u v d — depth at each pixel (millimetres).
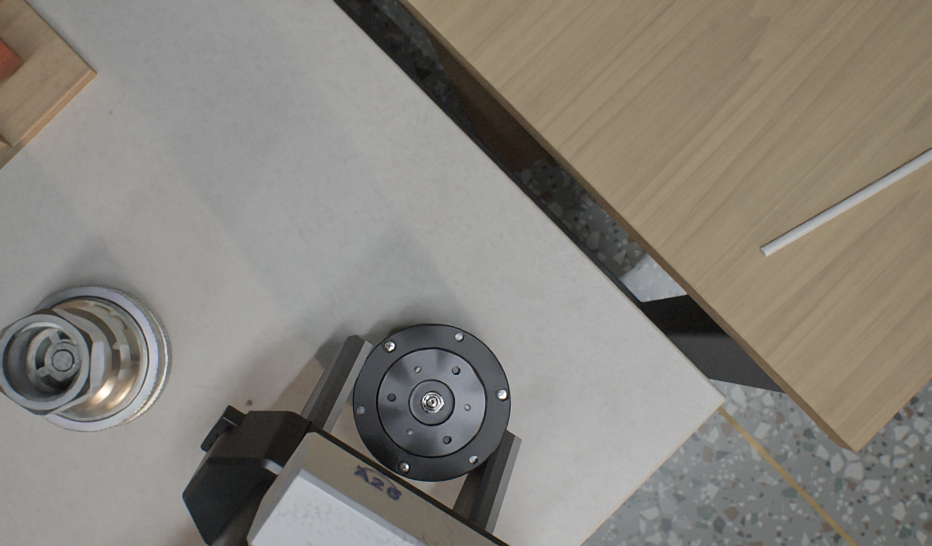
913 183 584
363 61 586
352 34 587
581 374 582
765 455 1338
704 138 585
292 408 582
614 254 1344
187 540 580
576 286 583
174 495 581
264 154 585
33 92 576
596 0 587
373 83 586
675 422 581
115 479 581
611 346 582
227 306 583
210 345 583
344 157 585
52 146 586
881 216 584
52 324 498
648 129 585
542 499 580
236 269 584
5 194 585
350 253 584
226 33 587
